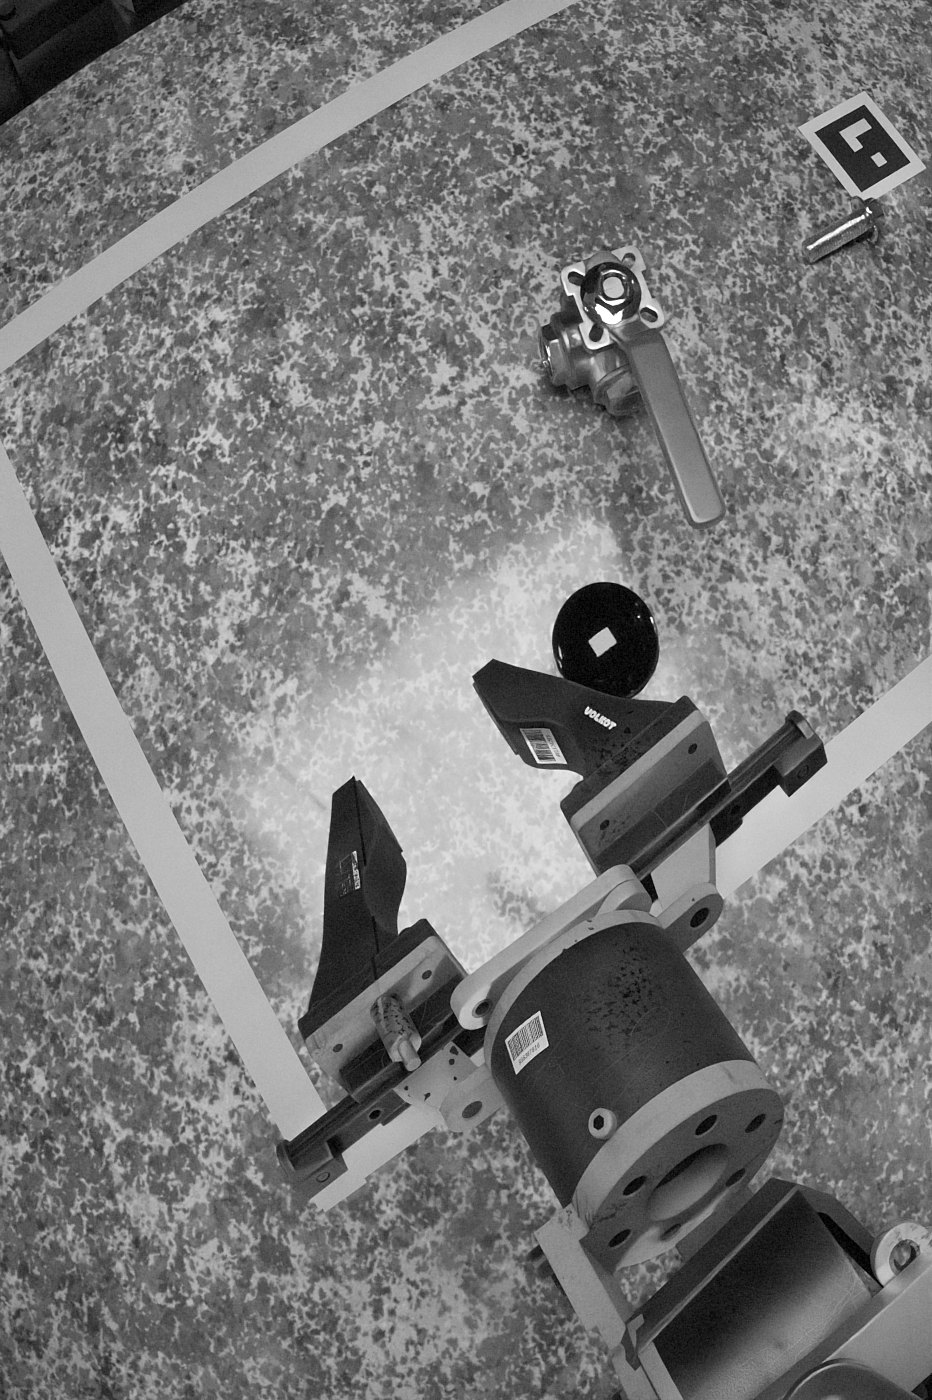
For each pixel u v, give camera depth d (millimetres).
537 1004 286
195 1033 557
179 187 656
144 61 678
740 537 604
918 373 623
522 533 606
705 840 317
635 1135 258
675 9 679
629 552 603
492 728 586
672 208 646
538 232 643
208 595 603
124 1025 558
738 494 609
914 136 658
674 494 609
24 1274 532
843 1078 547
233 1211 539
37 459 621
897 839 570
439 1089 310
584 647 548
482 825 576
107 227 651
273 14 683
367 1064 316
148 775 583
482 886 570
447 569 603
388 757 584
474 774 581
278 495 613
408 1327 527
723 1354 224
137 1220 539
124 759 585
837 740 581
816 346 627
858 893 565
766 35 675
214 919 568
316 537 608
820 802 575
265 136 662
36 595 604
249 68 674
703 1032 273
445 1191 541
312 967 563
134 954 566
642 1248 284
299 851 575
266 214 650
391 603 600
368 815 360
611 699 343
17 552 610
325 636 597
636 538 605
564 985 284
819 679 588
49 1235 537
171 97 671
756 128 658
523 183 651
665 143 656
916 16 681
